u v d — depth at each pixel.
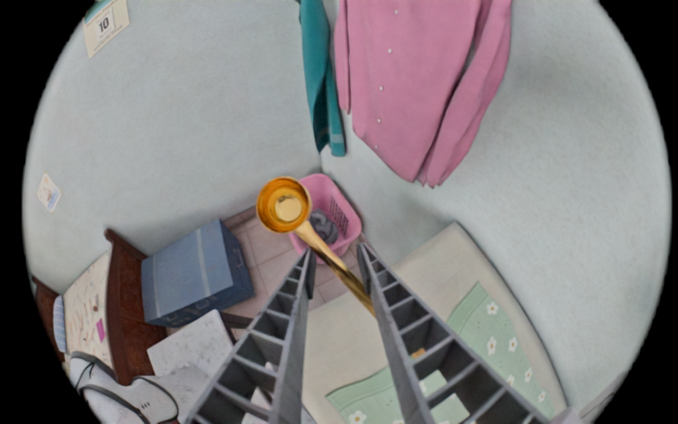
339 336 0.307
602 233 0.114
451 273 0.372
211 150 0.849
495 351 0.258
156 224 0.887
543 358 0.211
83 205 0.380
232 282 0.800
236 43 0.537
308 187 1.251
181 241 0.904
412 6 0.203
